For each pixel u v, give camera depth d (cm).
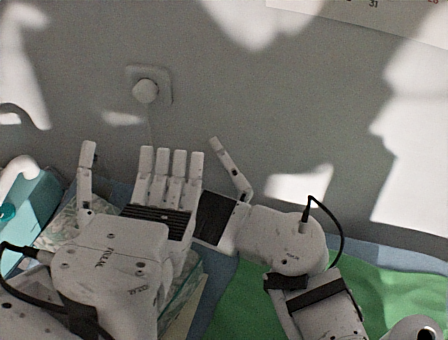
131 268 29.9
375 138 69.3
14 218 77.0
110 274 28.9
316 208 87.8
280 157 79.8
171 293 65.6
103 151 95.0
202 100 74.9
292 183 84.2
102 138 91.5
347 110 66.9
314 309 52.2
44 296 30.3
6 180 74.4
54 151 101.5
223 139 80.7
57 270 28.5
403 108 62.9
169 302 64.9
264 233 57.3
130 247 32.4
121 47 70.8
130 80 74.4
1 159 114.2
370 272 75.5
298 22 58.0
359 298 72.4
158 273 30.2
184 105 77.0
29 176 82.1
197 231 65.0
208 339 68.5
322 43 59.3
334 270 55.2
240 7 58.9
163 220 45.2
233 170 69.2
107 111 84.4
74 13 67.6
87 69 77.0
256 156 81.5
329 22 56.4
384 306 71.3
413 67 57.0
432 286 73.0
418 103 61.2
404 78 58.9
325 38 58.6
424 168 70.5
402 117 64.2
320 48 60.1
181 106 77.4
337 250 79.1
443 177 70.5
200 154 50.5
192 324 70.6
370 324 69.2
